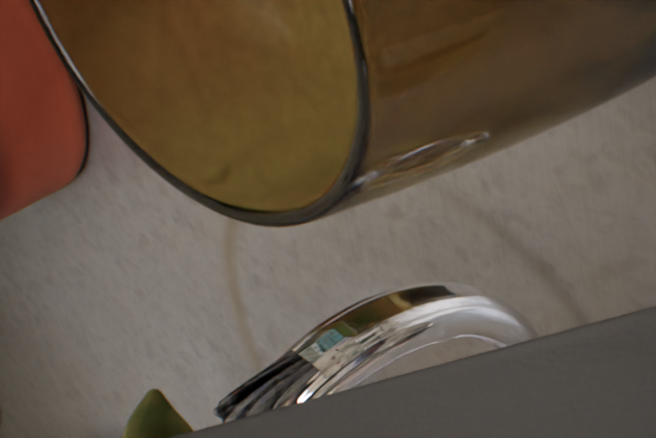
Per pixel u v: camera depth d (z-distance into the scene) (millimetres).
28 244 531
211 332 467
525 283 345
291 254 411
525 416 99
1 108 430
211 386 486
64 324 545
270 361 450
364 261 387
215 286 450
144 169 444
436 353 385
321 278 406
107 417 560
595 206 316
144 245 469
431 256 366
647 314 103
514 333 241
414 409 103
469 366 105
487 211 342
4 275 561
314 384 218
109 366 535
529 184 327
